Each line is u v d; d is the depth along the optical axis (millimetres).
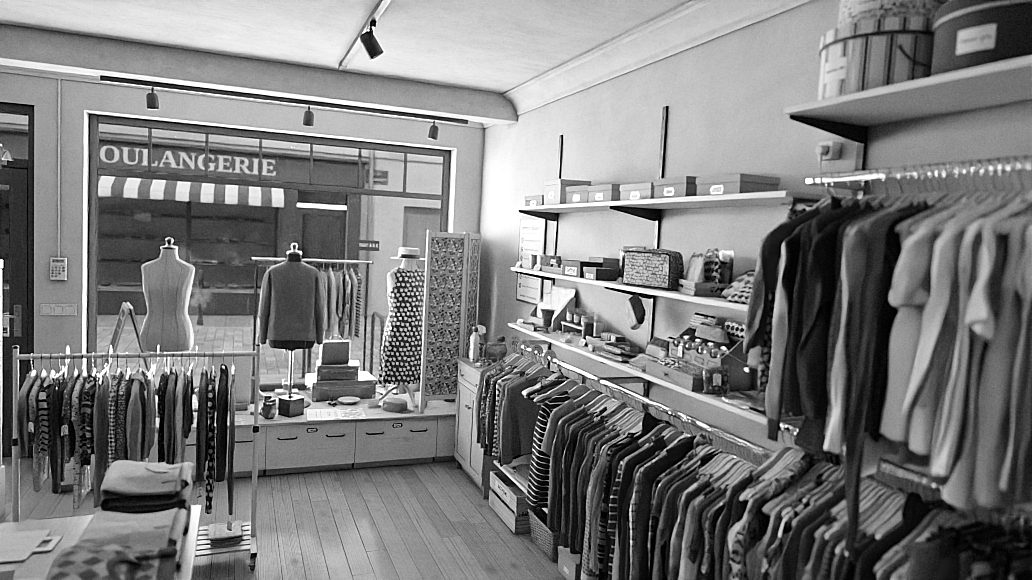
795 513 1958
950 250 1480
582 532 3091
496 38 3760
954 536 1569
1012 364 1414
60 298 4898
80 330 4962
